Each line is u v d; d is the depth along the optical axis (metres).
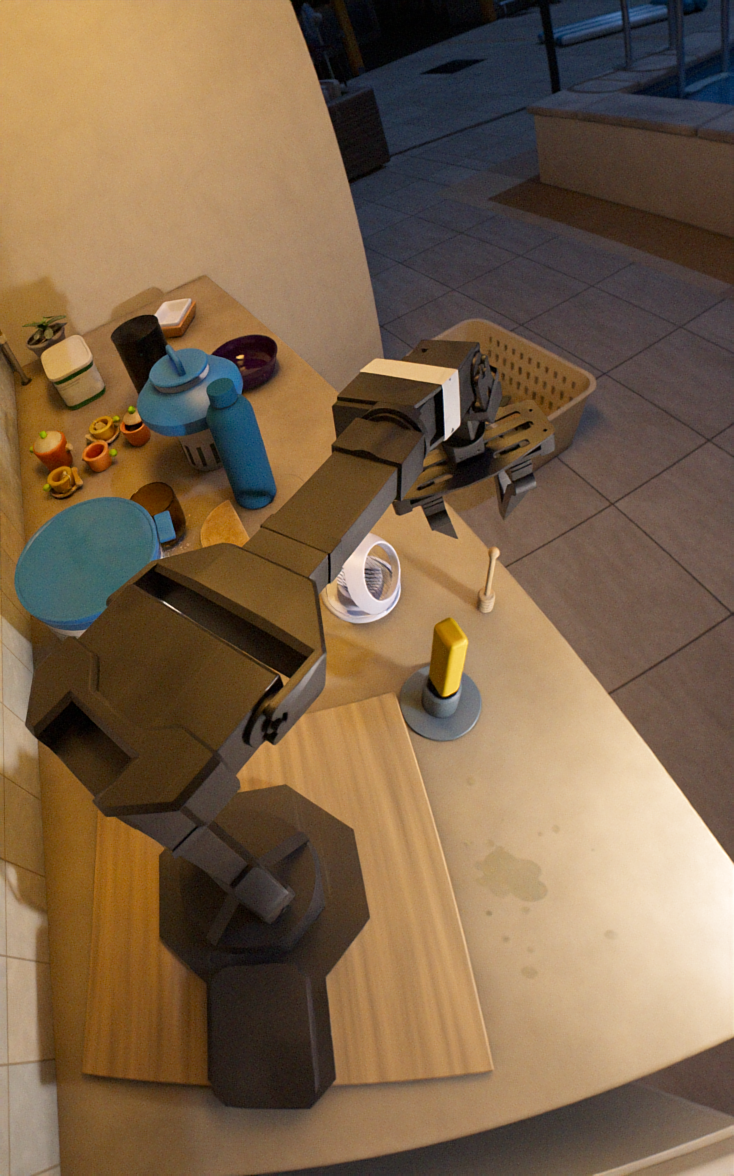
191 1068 0.310
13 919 0.447
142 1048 0.341
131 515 0.707
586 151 1.846
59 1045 0.379
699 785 0.575
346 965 0.320
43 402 1.429
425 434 0.267
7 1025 0.351
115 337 1.075
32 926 0.465
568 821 0.302
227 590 0.231
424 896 0.327
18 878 0.492
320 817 0.428
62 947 0.463
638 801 0.272
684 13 2.629
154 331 0.998
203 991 0.361
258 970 0.324
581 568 1.048
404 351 2.030
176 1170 0.251
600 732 0.332
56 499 1.094
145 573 0.265
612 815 0.280
